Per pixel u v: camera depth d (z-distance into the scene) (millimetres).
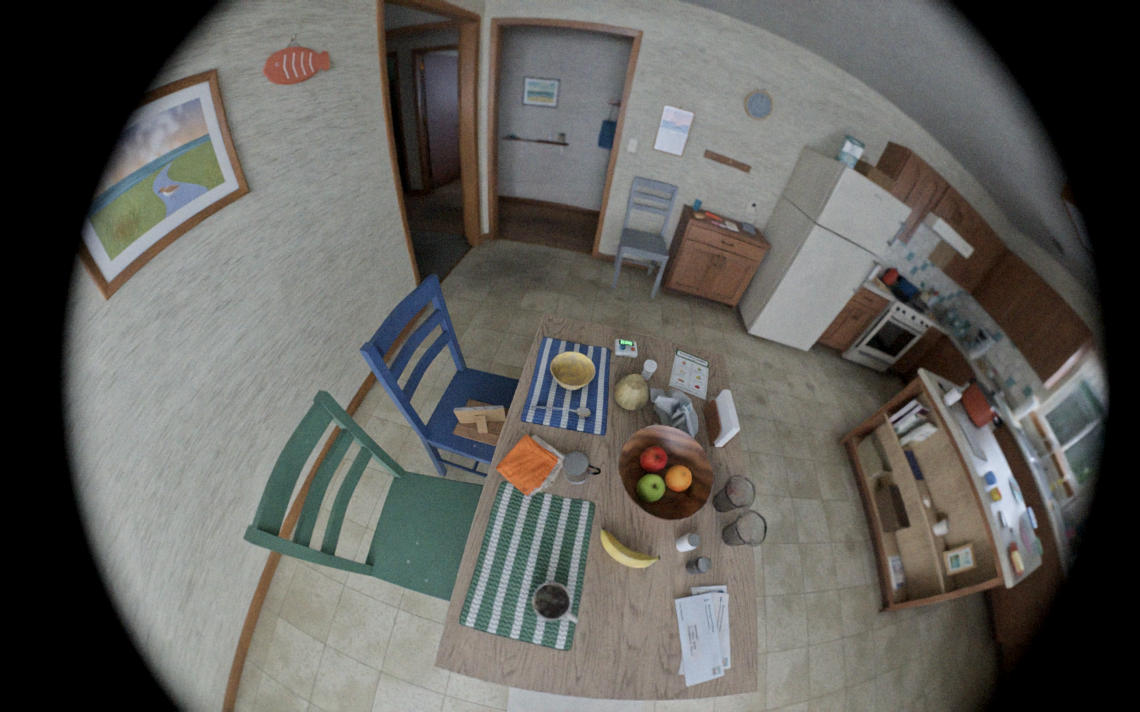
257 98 469
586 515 745
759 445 1872
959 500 975
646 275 3012
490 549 651
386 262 1592
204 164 404
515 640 529
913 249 2111
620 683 492
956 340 2010
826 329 2541
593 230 3547
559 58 2417
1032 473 947
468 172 2343
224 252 599
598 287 2723
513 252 2930
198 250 497
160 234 345
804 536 1476
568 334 1165
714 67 1558
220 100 342
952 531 958
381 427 1544
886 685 822
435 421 1157
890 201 1405
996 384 1685
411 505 930
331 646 805
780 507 1591
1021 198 785
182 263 452
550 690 467
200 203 446
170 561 401
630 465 835
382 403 1641
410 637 938
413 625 975
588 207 3860
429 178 3756
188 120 279
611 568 667
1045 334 1006
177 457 501
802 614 1172
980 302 1794
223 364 688
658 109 1902
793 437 1958
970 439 972
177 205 369
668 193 2445
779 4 816
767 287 2359
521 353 2069
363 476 1346
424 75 2617
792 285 2147
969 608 1021
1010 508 690
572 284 2692
